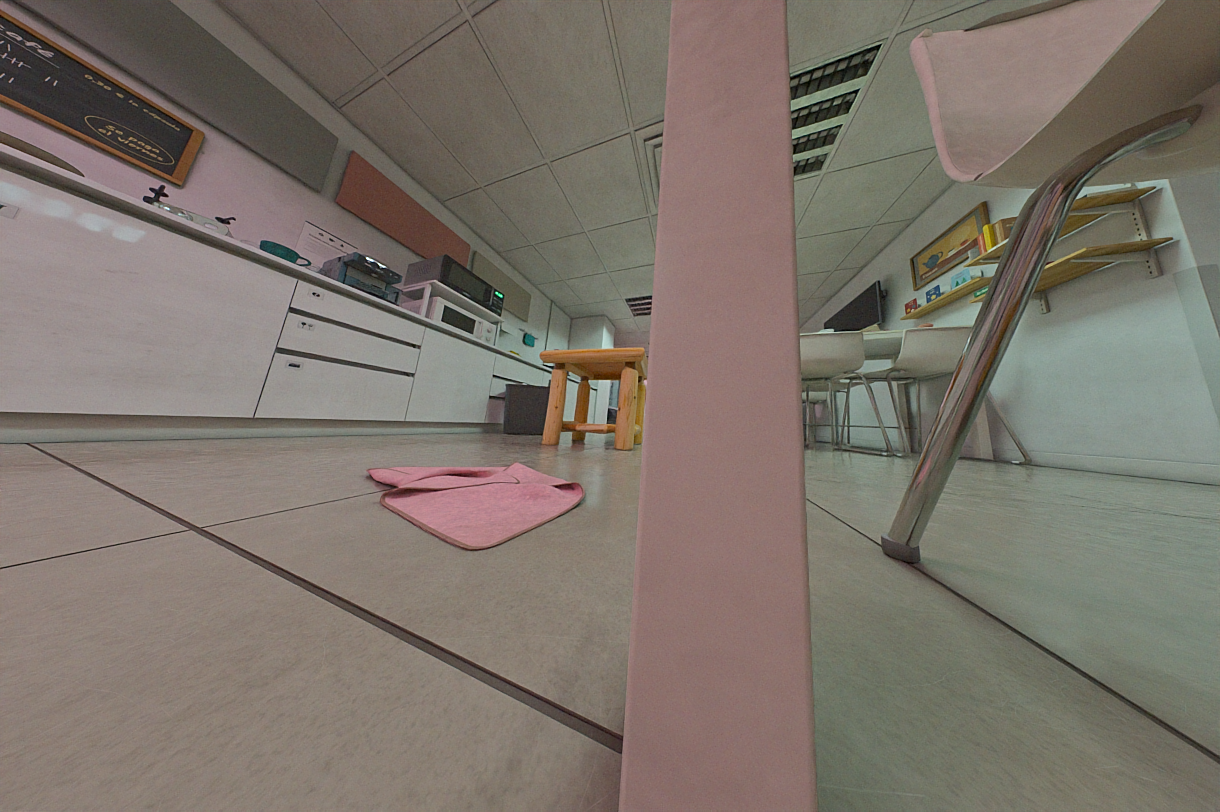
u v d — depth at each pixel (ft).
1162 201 2.887
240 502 0.877
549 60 3.768
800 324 12.549
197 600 0.428
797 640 0.183
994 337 0.531
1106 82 0.432
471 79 4.022
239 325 2.564
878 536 0.839
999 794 0.238
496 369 5.888
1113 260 3.035
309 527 0.714
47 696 0.281
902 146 4.671
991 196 4.592
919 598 0.525
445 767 0.239
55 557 0.530
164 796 0.213
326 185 4.417
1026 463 3.772
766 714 0.181
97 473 1.142
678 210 0.283
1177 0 0.356
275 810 0.209
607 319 12.819
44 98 2.498
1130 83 0.427
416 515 0.823
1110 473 3.158
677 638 0.208
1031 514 1.183
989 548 0.785
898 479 1.994
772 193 0.250
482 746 0.255
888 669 0.361
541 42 3.593
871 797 0.232
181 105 3.143
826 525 0.918
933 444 0.618
